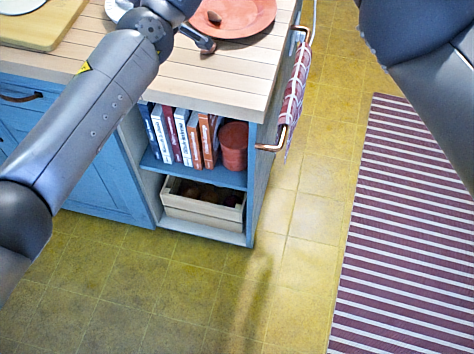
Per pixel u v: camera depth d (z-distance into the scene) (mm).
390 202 1721
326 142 1875
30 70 885
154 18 524
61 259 1607
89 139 481
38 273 1580
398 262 1596
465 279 1563
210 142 1114
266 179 1563
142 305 1522
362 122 1930
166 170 1229
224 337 1467
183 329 1481
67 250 1625
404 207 1710
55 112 473
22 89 991
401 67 329
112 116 499
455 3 300
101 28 926
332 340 1458
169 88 840
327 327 1484
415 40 315
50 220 466
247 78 853
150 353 1442
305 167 1811
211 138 1115
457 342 1454
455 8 301
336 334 1468
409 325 1482
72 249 1627
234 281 1565
